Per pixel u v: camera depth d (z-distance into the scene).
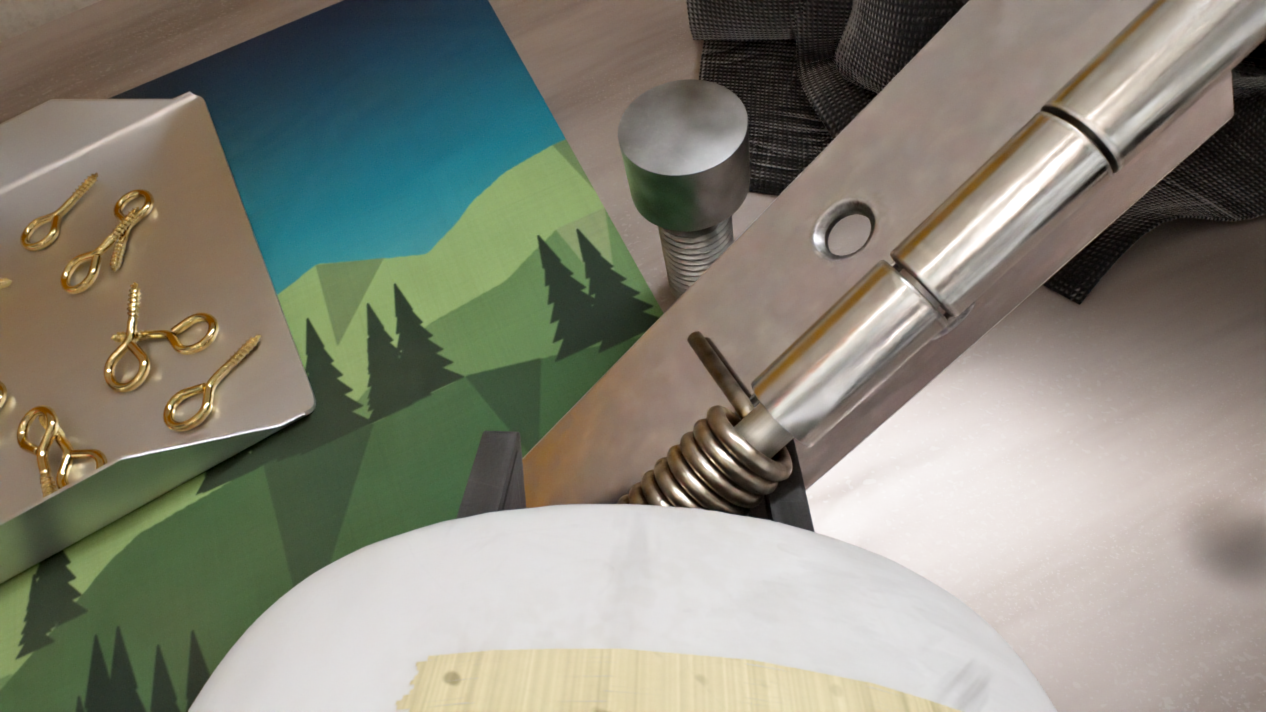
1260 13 0.064
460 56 0.302
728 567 0.055
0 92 0.344
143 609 0.210
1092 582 0.179
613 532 0.058
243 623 0.204
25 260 0.283
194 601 0.209
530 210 0.258
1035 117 0.071
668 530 0.058
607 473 0.098
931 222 0.074
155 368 0.249
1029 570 0.182
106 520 0.221
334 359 0.241
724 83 0.273
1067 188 0.069
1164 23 0.066
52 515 0.209
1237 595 0.173
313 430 0.230
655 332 0.101
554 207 0.257
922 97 0.087
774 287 0.091
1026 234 0.071
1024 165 0.069
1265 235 0.214
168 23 0.349
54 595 0.217
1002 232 0.070
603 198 0.258
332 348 0.243
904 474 0.198
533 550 0.056
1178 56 0.065
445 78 0.297
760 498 0.081
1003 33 0.083
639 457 0.096
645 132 0.180
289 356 0.243
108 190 0.295
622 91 0.282
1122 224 0.210
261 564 0.211
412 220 0.264
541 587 0.052
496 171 0.269
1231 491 0.184
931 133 0.085
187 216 0.281
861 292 0.076
